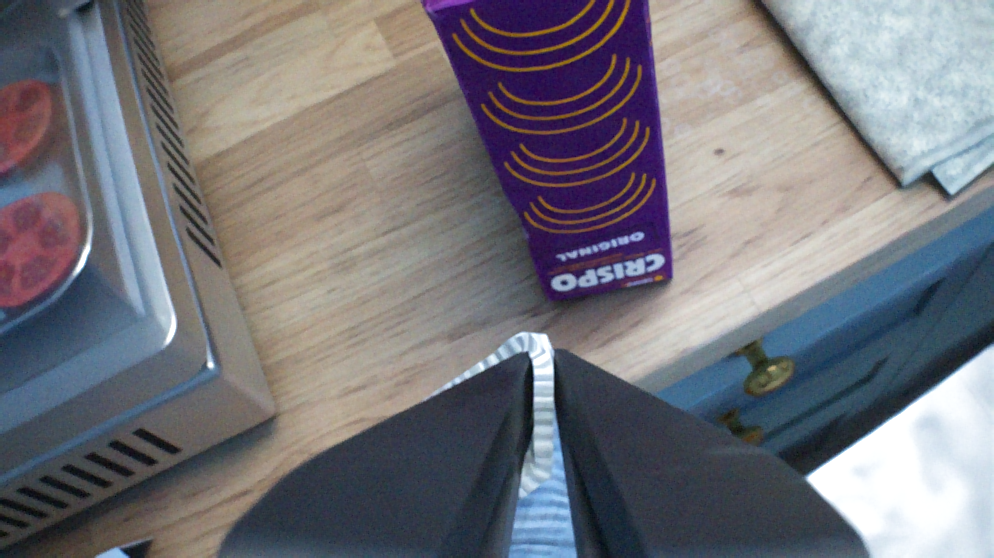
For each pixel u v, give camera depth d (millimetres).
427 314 431
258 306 446
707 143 453
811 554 70
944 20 431
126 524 402
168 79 526
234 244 465
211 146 497
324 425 413
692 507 80
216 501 402
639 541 74
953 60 420
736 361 536
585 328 417
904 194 425
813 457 1138
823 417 895
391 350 425
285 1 541
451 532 76
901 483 533
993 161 427
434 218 455
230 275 456
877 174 432
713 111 462
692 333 409
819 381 718
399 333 429
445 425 104
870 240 417
